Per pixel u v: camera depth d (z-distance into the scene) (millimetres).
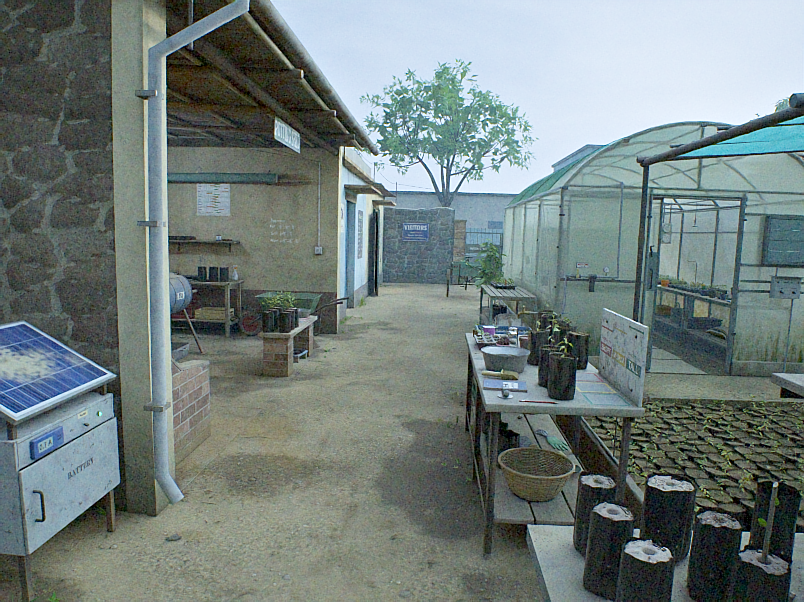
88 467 2443
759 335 6223
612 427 3916
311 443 3982
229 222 8146
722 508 2732
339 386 5484
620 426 3917
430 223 16777
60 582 2293
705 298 7203
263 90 4443
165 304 2919
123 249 2707
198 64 4001
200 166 8071
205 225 8174
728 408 4390
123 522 2796
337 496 3191
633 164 6085
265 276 8212
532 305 7763
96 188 2690
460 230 16671
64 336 2807
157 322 2670
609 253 6217
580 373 3061
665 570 905
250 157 8009
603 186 6135
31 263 2766
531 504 2716
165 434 2762
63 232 2741
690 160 6040
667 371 6396
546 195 7000
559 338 3373
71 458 2320
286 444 3948
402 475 3495
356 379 5757
